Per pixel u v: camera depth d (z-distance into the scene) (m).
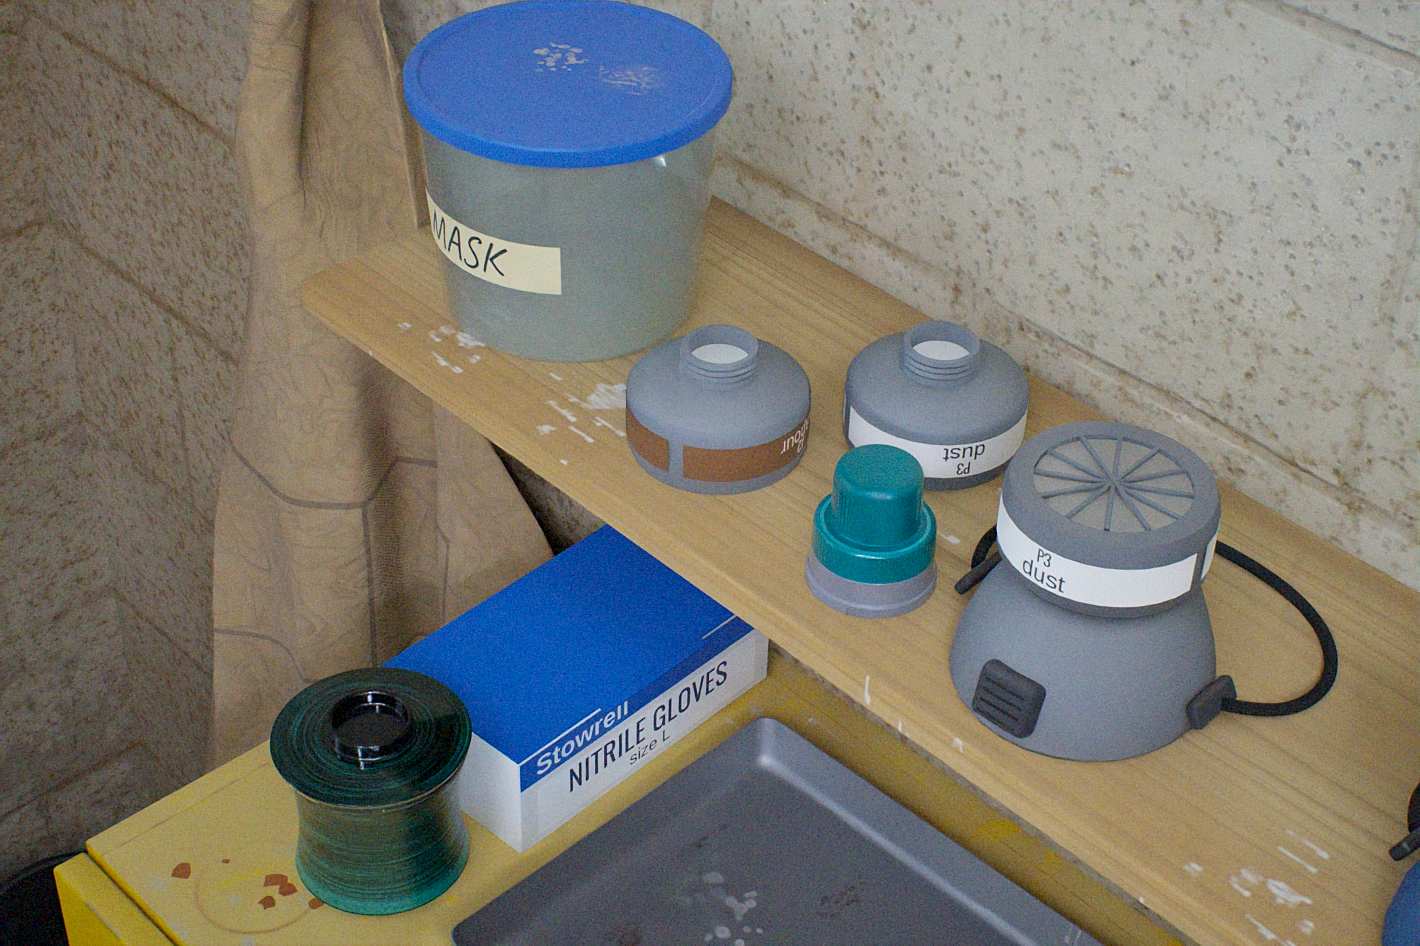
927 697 1.016
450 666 1.382
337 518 1.703
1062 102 1.128
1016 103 1.151
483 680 1.373
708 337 1.143
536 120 1.146
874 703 1.031
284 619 1.811
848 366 1.222
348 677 1.316
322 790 1.243
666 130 1.138
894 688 1.020
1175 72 1.068
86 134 1.984
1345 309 1.050
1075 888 1.355
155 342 2.055
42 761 2.434
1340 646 1.051
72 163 2.031
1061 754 0.982
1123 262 1.141
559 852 1.367
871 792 1.371
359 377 1.636
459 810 1.320
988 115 1.169
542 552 1.613
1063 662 0.972
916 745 1.440
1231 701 0.989
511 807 1.346
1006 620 0.990
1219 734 1.002
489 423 1.185
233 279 1.887
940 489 1.135
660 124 1.147
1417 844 0.920
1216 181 1.076
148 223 1.964
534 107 1.157
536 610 1.425
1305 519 1.121
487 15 1.237
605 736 1.376
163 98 1.848
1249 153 1.055
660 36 1.224
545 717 1.348
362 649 1.790
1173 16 1.055
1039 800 0.970
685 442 1.111
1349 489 1.092
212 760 1.952
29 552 2.288
